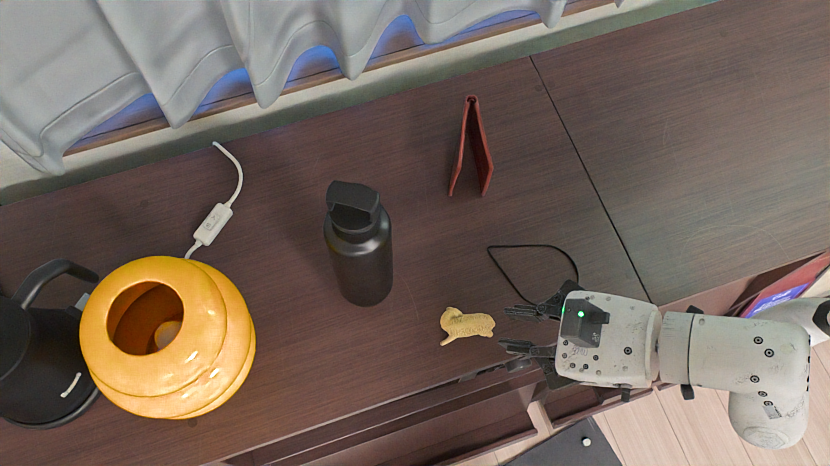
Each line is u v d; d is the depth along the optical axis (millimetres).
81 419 823
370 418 1097
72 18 788
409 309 876
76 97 879
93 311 684
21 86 802
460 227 920
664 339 687
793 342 635
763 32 1044
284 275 892
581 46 1032
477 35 1020
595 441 1661
